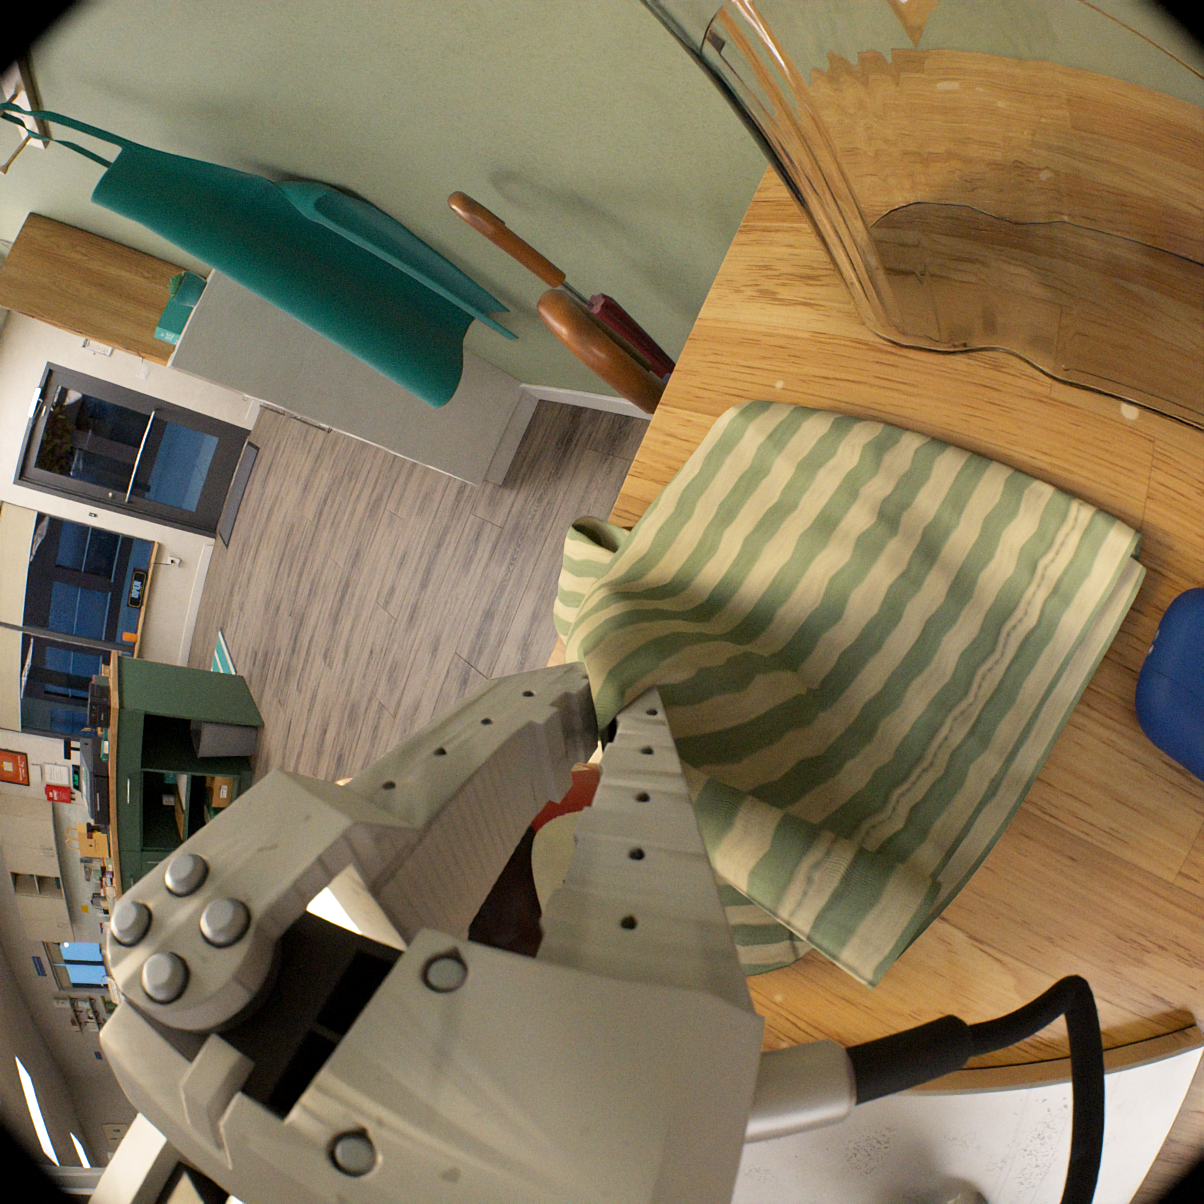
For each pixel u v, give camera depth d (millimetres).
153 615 3823
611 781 74
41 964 2867
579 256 669
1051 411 137
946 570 135
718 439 172
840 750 120
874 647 137
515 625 1550
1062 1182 54
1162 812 96
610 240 597
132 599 3580
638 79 299
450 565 1781
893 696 135
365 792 70
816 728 118
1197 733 82
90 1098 2746
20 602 2732
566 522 1506
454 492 1846
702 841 62
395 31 263
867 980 71
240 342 968
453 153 474
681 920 52
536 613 1511
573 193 510
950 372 160
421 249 787
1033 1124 76
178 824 2455
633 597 147
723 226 481
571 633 128
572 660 113
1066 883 111
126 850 2042
